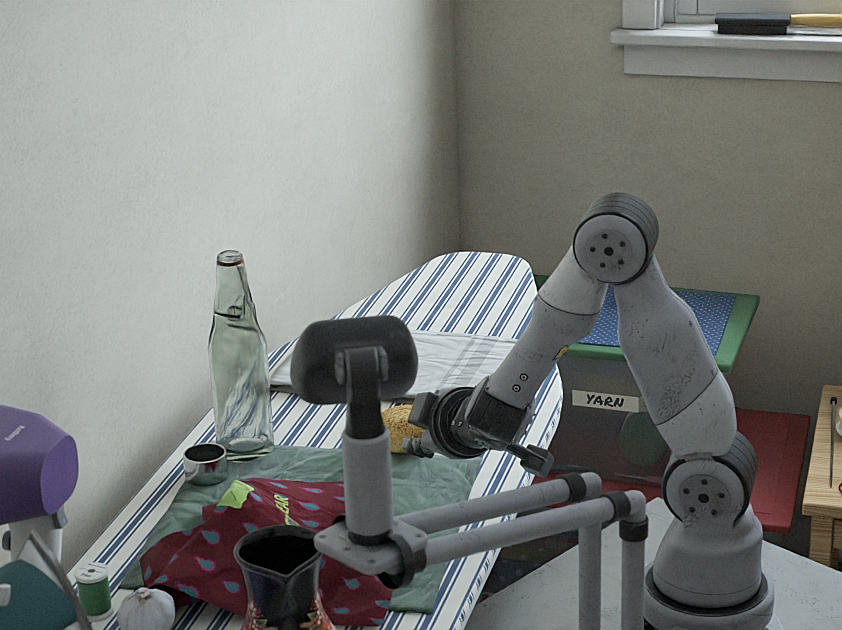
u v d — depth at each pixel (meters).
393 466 1.816
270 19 2.213
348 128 2.549
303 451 1.853
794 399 3.173
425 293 2.246
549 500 1.343
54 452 1.303
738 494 1.482
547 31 3.030
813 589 1.732
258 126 2.201
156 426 1.971
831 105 2.945
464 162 3.169
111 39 1.786
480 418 1.537
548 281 1.485
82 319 1.773
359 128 2.599
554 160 3.120
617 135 3.069
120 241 1.843
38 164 1.659
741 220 3.068
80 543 1.809
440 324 2.153
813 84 2.940
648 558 1.796
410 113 2.852
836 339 3.106
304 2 2.328
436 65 2.981
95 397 1.815
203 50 2.015
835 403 2.909
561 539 3.284
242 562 1.367
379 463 1.182
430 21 2.923
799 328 3.117
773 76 2.941
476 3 3.046
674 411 1.469
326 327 1.193
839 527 2.638
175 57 1.942
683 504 1.496
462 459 1.699
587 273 1.454
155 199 1.920
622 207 1.436
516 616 1.705
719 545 1.502
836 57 2.900
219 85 2.069
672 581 1.528
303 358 1.193
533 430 1.883
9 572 1.157
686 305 1.469
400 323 1.201
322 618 1.402
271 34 2.220
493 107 3.112
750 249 3.084
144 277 1.908
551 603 1.725
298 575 1.360
